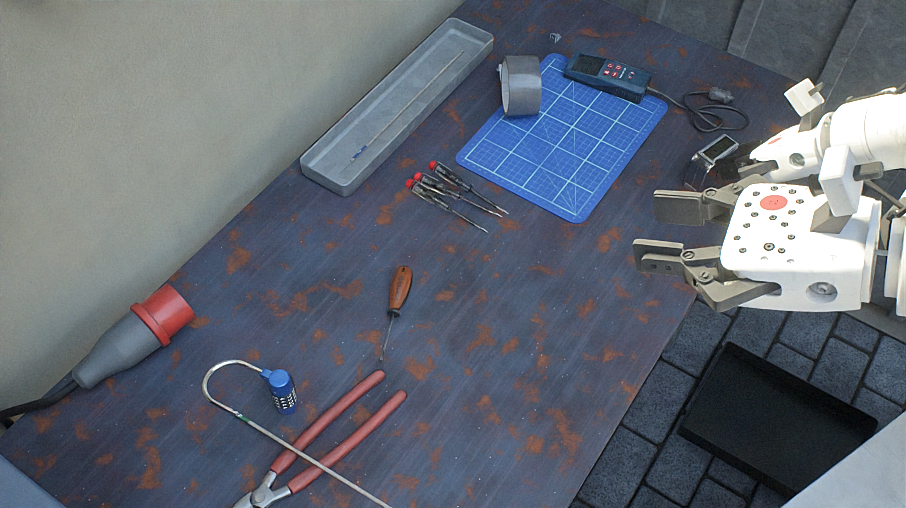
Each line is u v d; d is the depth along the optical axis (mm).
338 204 1229
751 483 1831
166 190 1155
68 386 1016
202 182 1214
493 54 1425
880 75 1642
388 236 1197
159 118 1077
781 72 1763
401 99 1352
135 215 1125
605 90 1367
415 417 1036
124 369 1041
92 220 1061
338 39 1337
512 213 1226
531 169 1272
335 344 1093
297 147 1384
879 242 1916
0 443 1005
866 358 2020
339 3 1293
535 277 1161
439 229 1206
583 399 1055
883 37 1588
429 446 1015
